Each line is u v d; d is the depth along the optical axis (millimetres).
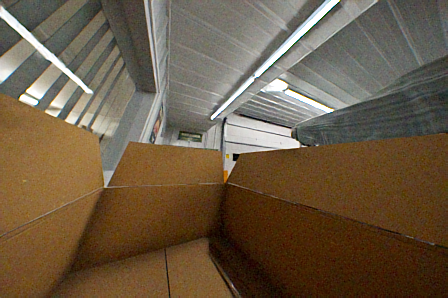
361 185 166
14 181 104
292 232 202
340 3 625
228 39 820
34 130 132
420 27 1445
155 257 262
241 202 326
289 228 207
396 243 120
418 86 1344
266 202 259
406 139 166
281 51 844
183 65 1074
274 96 2975
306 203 198
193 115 2188
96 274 217
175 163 379
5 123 106
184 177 368
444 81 1228
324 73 2205
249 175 355
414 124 1304
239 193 342
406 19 1376
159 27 635
